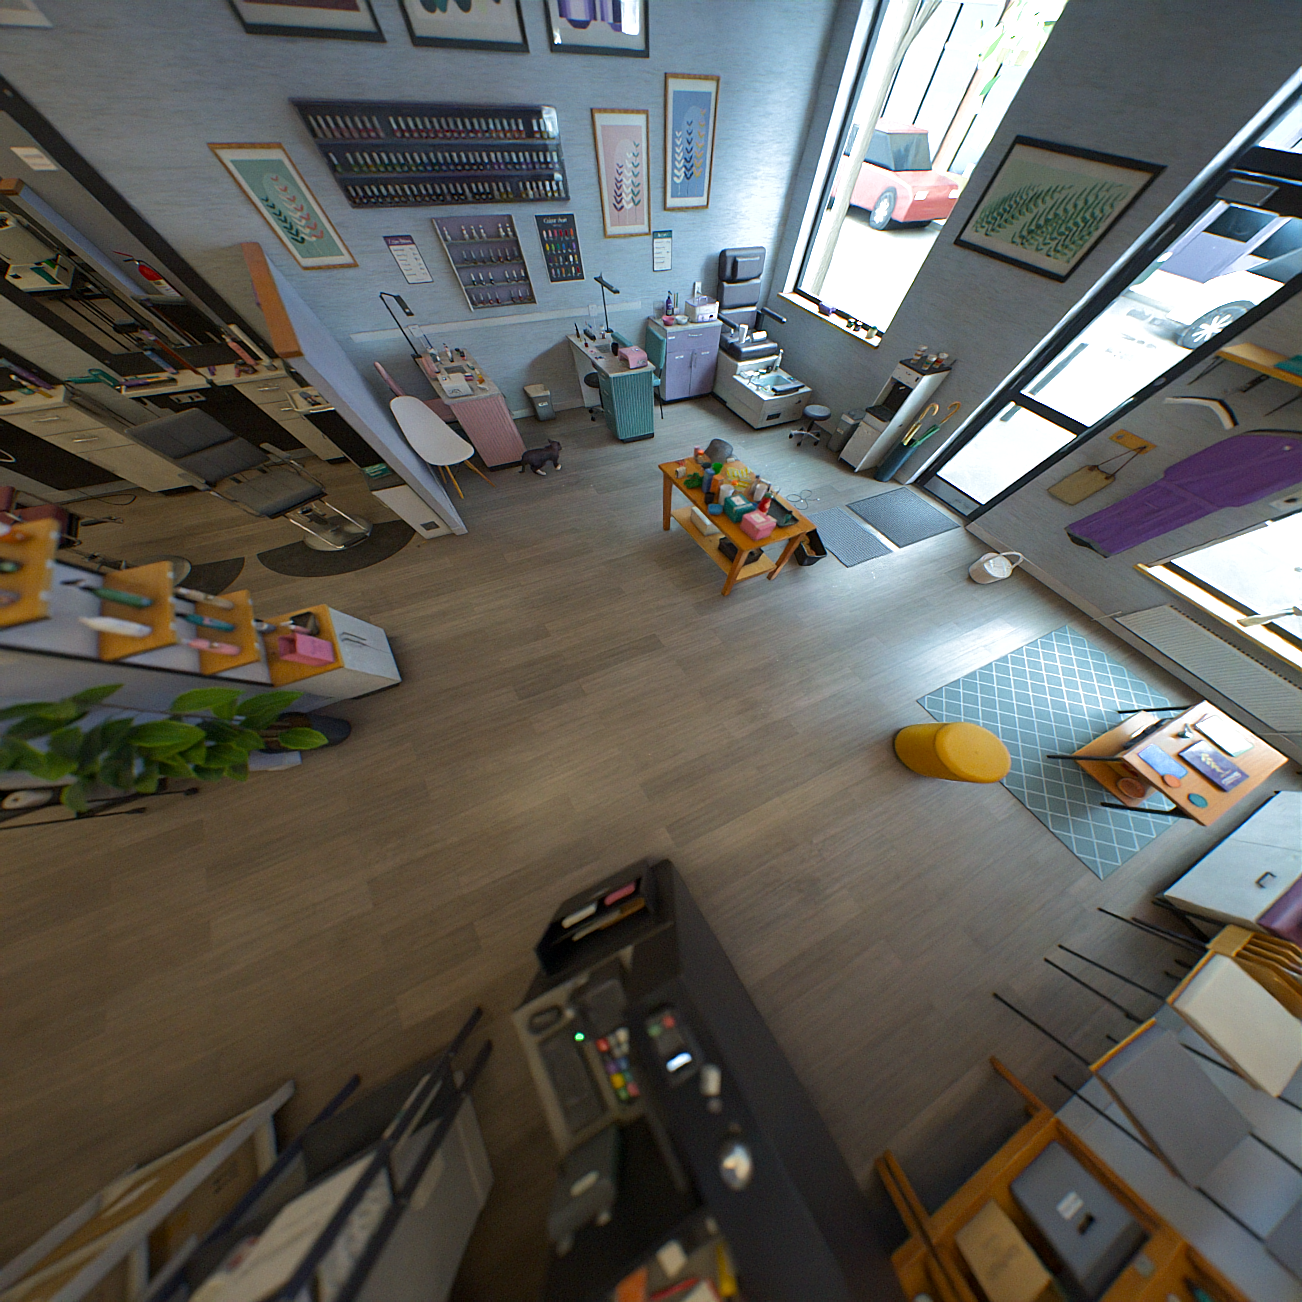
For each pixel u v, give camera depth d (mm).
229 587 2631
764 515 2060
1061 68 1773
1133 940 1863
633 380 3127
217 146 1876
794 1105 1208
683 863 1929
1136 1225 1096
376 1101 1308
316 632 1916
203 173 1935
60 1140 1380
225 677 1569
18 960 1616
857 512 3377
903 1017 1673
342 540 2864
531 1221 1344
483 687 2355
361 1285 873
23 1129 1388
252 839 1883
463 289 2722
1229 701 2499
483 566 2844
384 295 2622
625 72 2173
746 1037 1168
